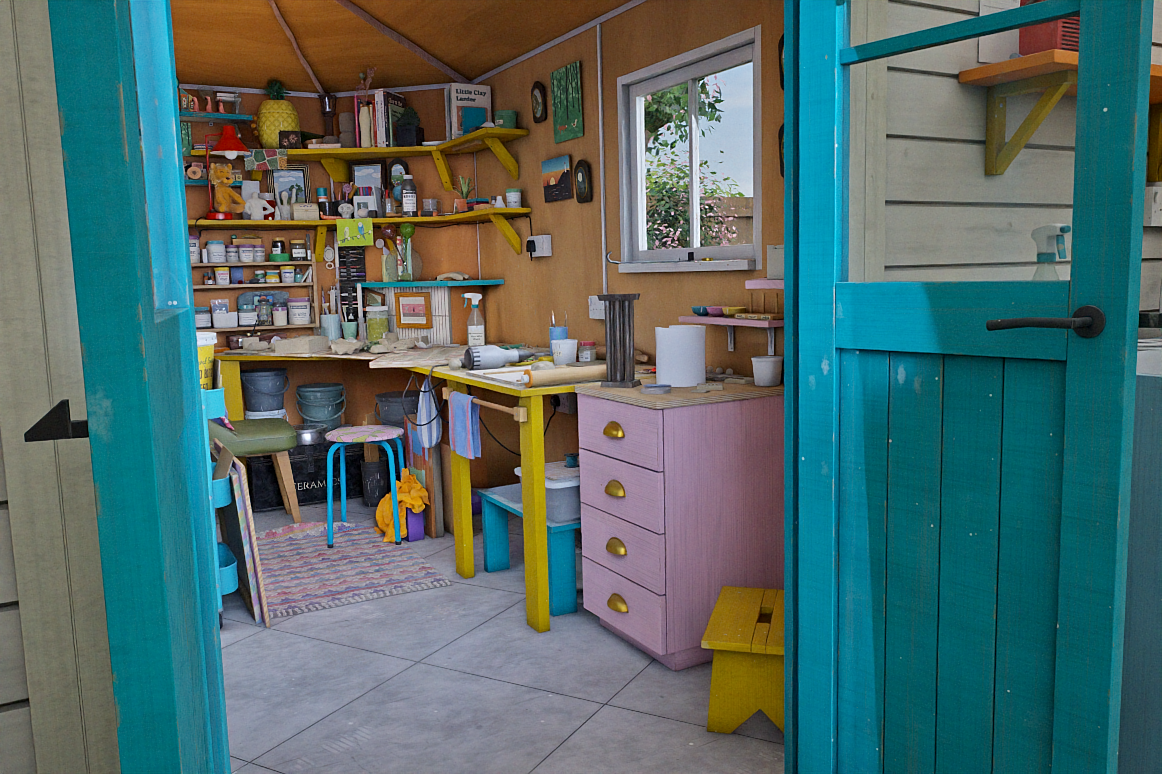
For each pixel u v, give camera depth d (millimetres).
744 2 2709
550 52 3764
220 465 3048
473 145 4159
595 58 3463
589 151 3559
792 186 1653
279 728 2262
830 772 1660
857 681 1612
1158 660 1512
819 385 1595
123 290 630
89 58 609
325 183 4739
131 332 634
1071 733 1318
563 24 3552
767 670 2133
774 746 2116
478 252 4577
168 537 695
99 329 628
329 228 4771
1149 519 1505
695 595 2518
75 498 1091
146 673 661
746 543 2590
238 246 4473
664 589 2466
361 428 3892
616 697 2379
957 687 1464
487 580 3312
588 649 2685
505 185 4245
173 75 1059
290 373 4743
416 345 4398
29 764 1104
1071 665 1308
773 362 2614
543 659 2624
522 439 2800
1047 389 1310
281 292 4660
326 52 4269
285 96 4604
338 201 4587
